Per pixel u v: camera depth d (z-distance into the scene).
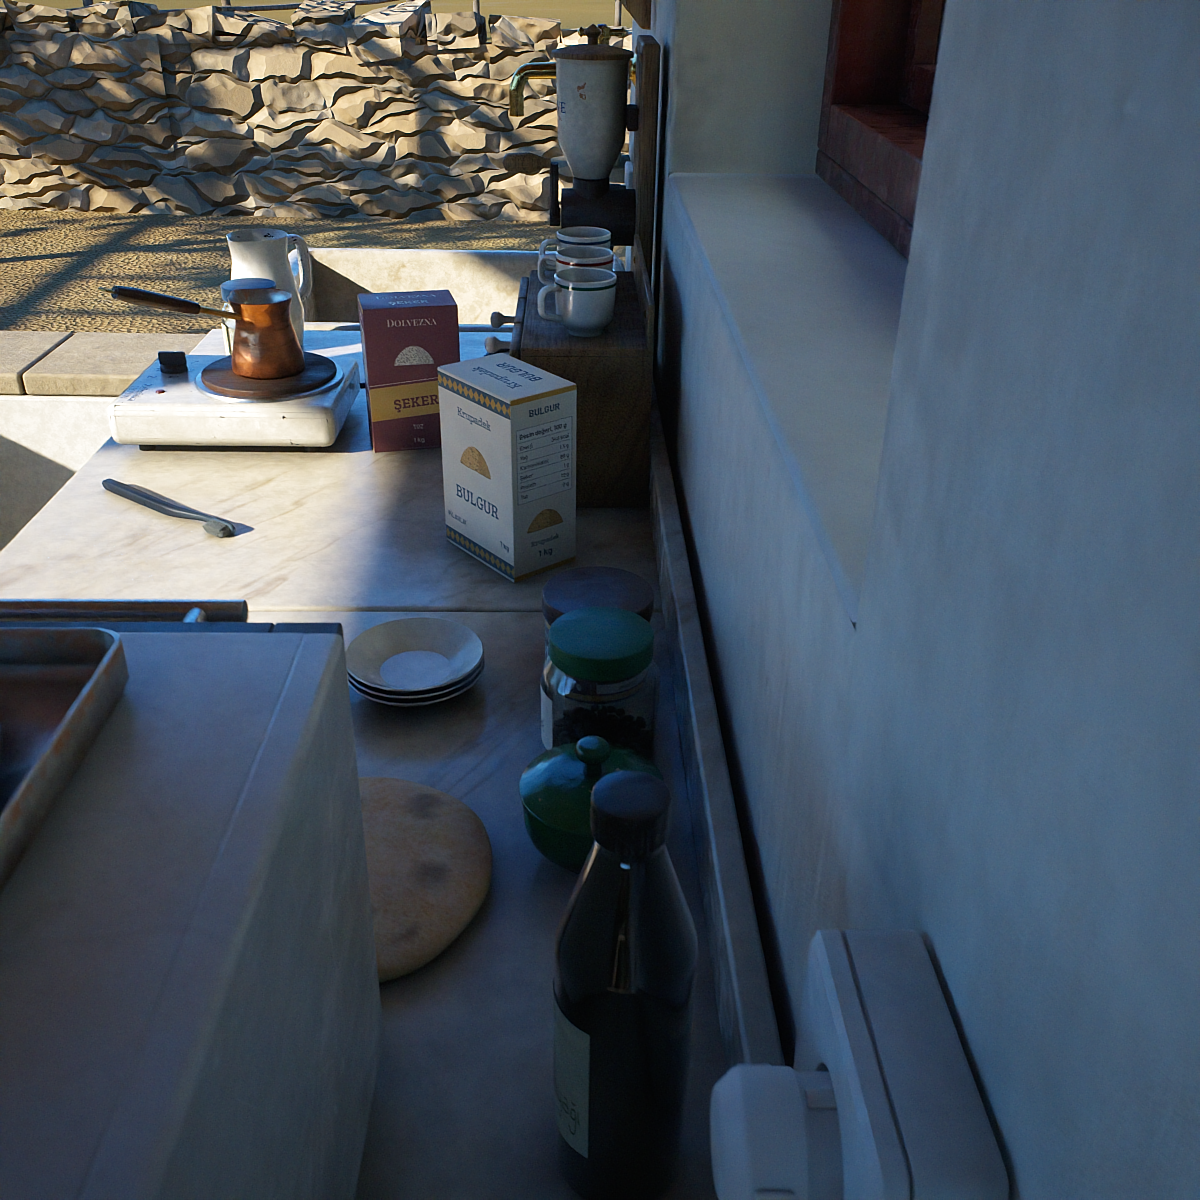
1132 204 0.223
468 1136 0.555
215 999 0.309
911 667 0.364
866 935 0.343
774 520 0.610
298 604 0.996
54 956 0.321
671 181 1.307
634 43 1.983
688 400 1.055
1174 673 0.206
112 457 1.271
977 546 0.306
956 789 0.322
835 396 0.679
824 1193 0.314
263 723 0.417
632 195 1.401
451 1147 0.550
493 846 0.732
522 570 1.034
